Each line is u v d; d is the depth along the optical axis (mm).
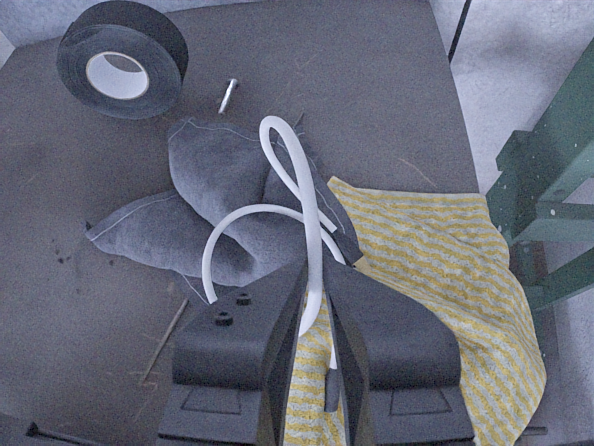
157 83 335
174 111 384
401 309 85
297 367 218
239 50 418
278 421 95
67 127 396
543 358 910
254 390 69
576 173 311
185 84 401
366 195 305
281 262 253
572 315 893
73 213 341
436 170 326
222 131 349
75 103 413
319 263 132
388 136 346
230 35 434
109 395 264
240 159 323
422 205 308
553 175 332
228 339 72
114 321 291
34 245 330
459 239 291
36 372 274
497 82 597
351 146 344
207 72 406
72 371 274
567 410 847
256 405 66
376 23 422
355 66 390
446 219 300
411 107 359
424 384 67
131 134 377
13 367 277
